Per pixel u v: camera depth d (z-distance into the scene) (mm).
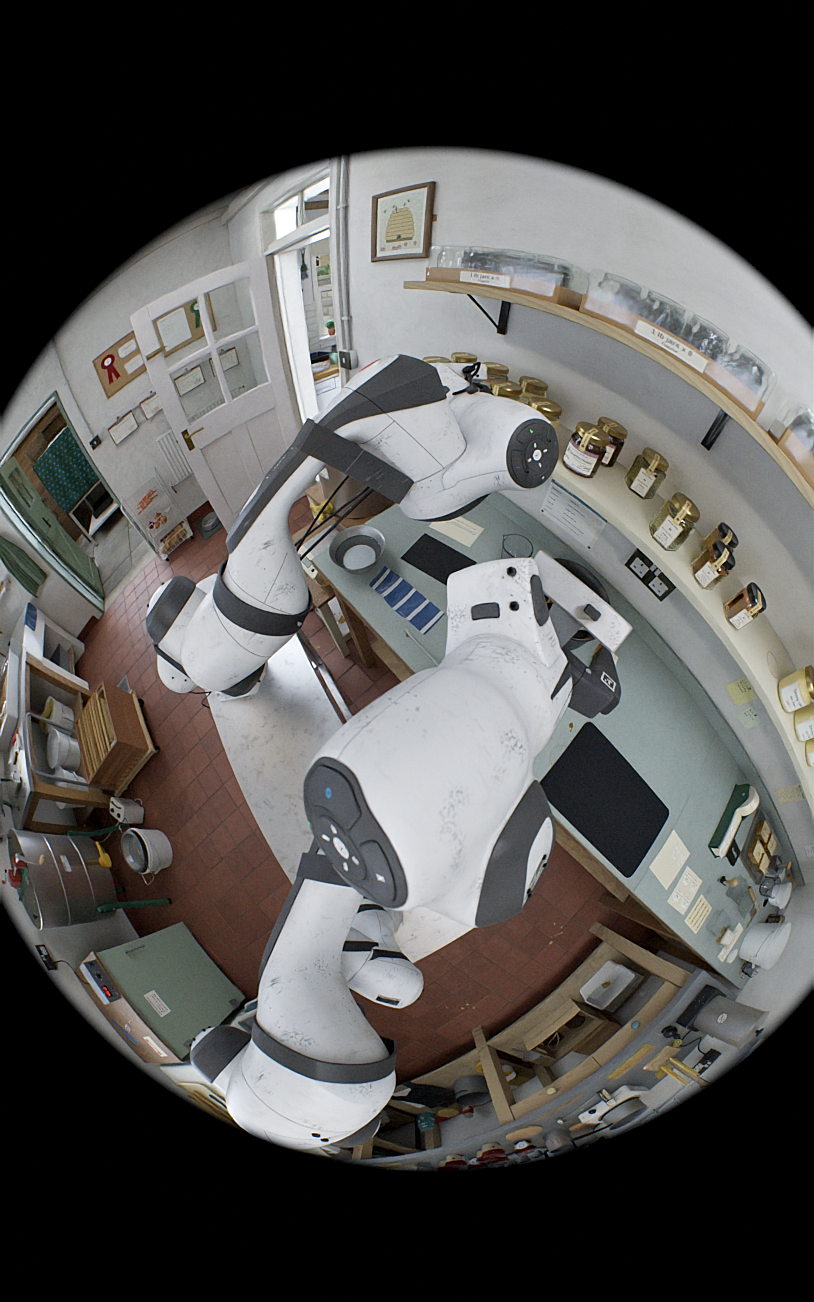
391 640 805
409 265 416
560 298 252
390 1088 64
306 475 223
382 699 142
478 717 131
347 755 110
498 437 225
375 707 135
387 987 321
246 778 779
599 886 1314
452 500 280
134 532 2109
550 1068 611
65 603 1269
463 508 302
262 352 1038
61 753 904
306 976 132
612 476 543
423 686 143
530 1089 487
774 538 345
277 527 242
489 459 239
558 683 184
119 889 918
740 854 577
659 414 410
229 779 1430
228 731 825
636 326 210
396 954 394
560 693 186
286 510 239
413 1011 988
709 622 438
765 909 452
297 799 775
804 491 152
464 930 662
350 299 623
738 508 393
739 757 694
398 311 599
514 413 217
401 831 94
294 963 136
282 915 168
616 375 415
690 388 308
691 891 555
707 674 713
